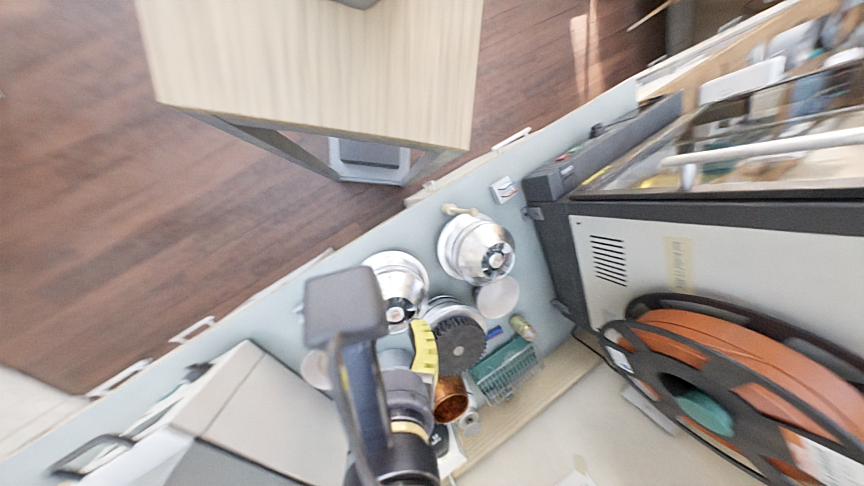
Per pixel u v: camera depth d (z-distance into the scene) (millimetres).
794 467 141
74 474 154
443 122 290
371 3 222
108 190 771
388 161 862
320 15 215
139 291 893
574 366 489
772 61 354
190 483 220
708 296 191
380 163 855
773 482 162
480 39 1050
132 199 802
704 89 441
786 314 149
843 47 596
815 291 130
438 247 316
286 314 301
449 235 311
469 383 476
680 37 1379
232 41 200
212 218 909
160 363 265
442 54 264
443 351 272
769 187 129
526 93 1214
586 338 531
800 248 127
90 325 867
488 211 361
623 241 243
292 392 302
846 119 702
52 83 652
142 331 938
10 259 732
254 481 271
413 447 79
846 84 211
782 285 143
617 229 242
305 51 220
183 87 198
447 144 300
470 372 462
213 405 208
